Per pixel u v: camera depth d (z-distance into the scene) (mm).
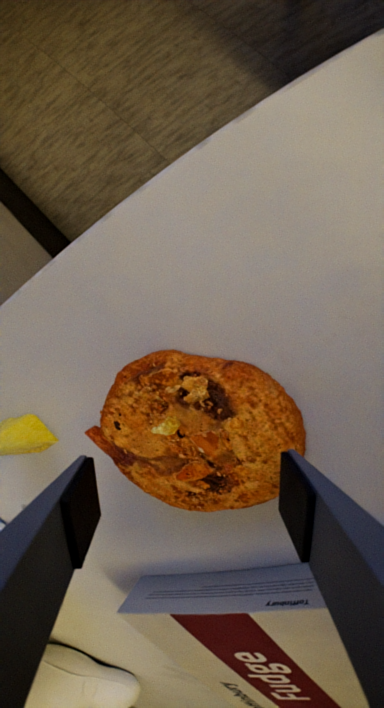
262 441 165
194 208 150
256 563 214
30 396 212
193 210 150
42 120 883
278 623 180
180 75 754
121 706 298
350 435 167
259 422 162
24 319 194
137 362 176
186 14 685
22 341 200
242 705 242
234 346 167
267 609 179
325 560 88
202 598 205
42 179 947
